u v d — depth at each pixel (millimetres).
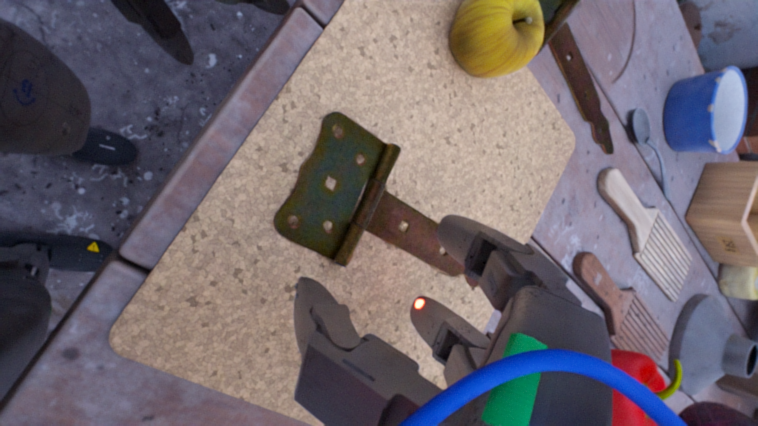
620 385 95
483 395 111
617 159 393
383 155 241
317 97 221
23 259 587
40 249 807
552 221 349
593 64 356
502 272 176
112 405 187
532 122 317
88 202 859
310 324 151
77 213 851
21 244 756
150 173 913
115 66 858
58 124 341
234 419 218
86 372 180
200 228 196
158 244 190
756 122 1627
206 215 197
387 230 252
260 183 209
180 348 197
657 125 427
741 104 433
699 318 498
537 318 130
